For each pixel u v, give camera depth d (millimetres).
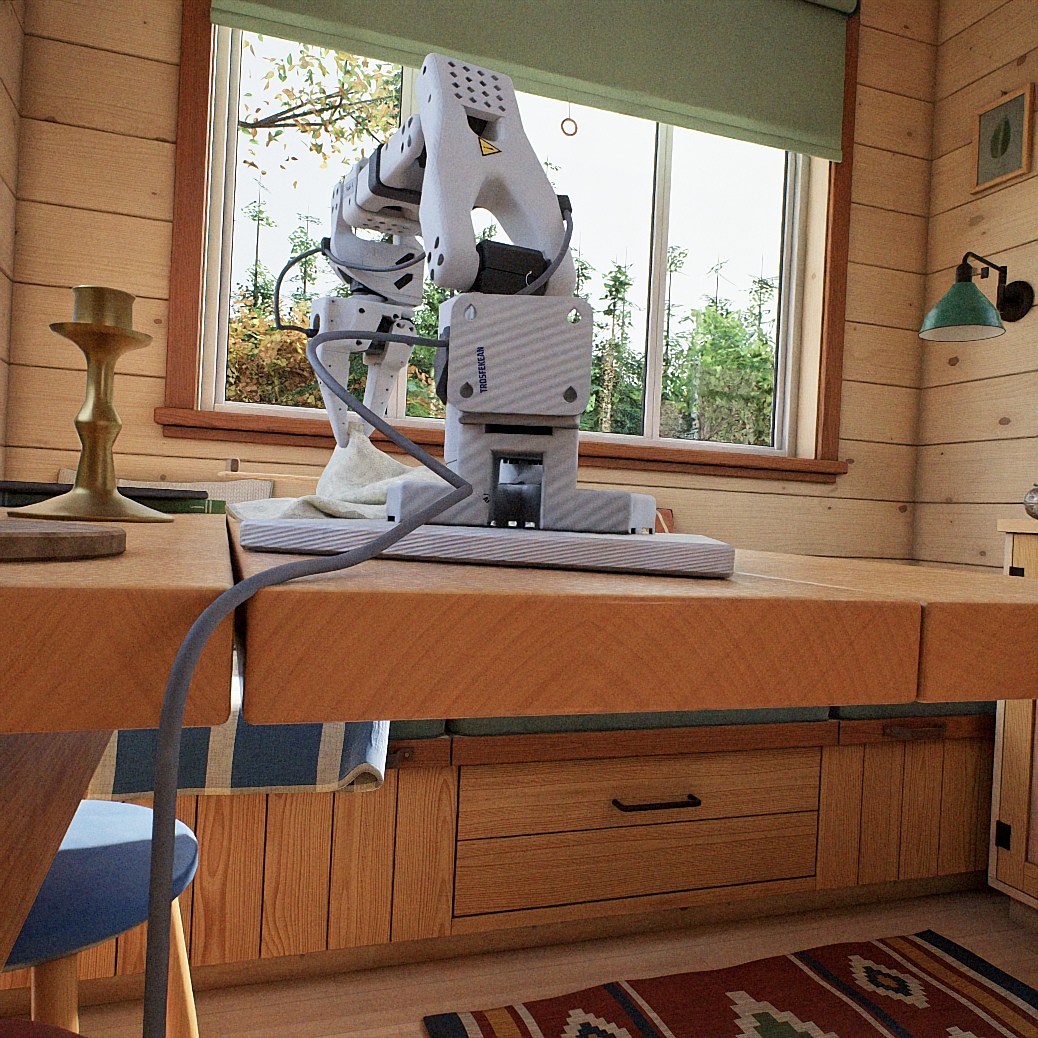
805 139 2269
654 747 1471
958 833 1728
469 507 310
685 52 2145
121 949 1217
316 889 1306
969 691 212
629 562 244
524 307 300
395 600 164
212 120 1833
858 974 1444
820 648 197
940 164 2423
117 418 502
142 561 203
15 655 143
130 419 1772
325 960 1372
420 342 354
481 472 310
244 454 1848
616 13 2080
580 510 308
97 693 147
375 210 538
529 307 300
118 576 164
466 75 433
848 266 2365
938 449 2385
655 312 2289
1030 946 1581
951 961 1500
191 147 1783
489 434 311
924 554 2416
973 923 1664
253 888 1275
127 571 175
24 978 1177
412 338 350
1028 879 1599
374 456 585
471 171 401
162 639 150
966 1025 1309
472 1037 1215
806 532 2337
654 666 183
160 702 150
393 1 1901
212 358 1902
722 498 2247
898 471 2437
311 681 159
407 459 1967
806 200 2415
